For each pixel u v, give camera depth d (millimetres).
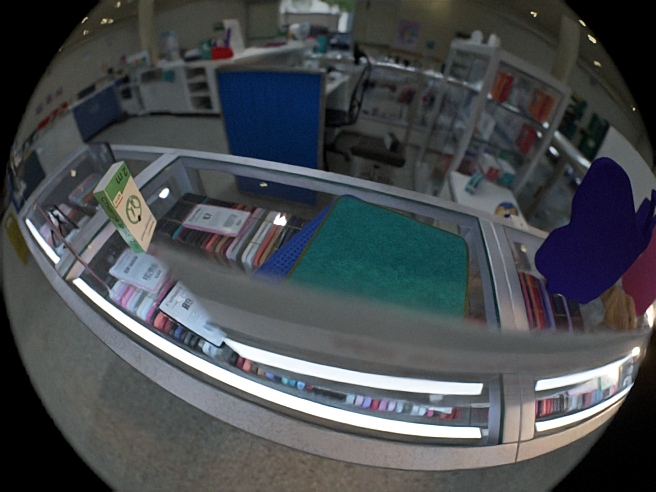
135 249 297
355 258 327
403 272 316
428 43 4992
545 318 373
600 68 2386
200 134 2754
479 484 636
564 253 257
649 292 184
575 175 1235
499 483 604
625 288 278
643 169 387
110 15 2690
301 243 340
